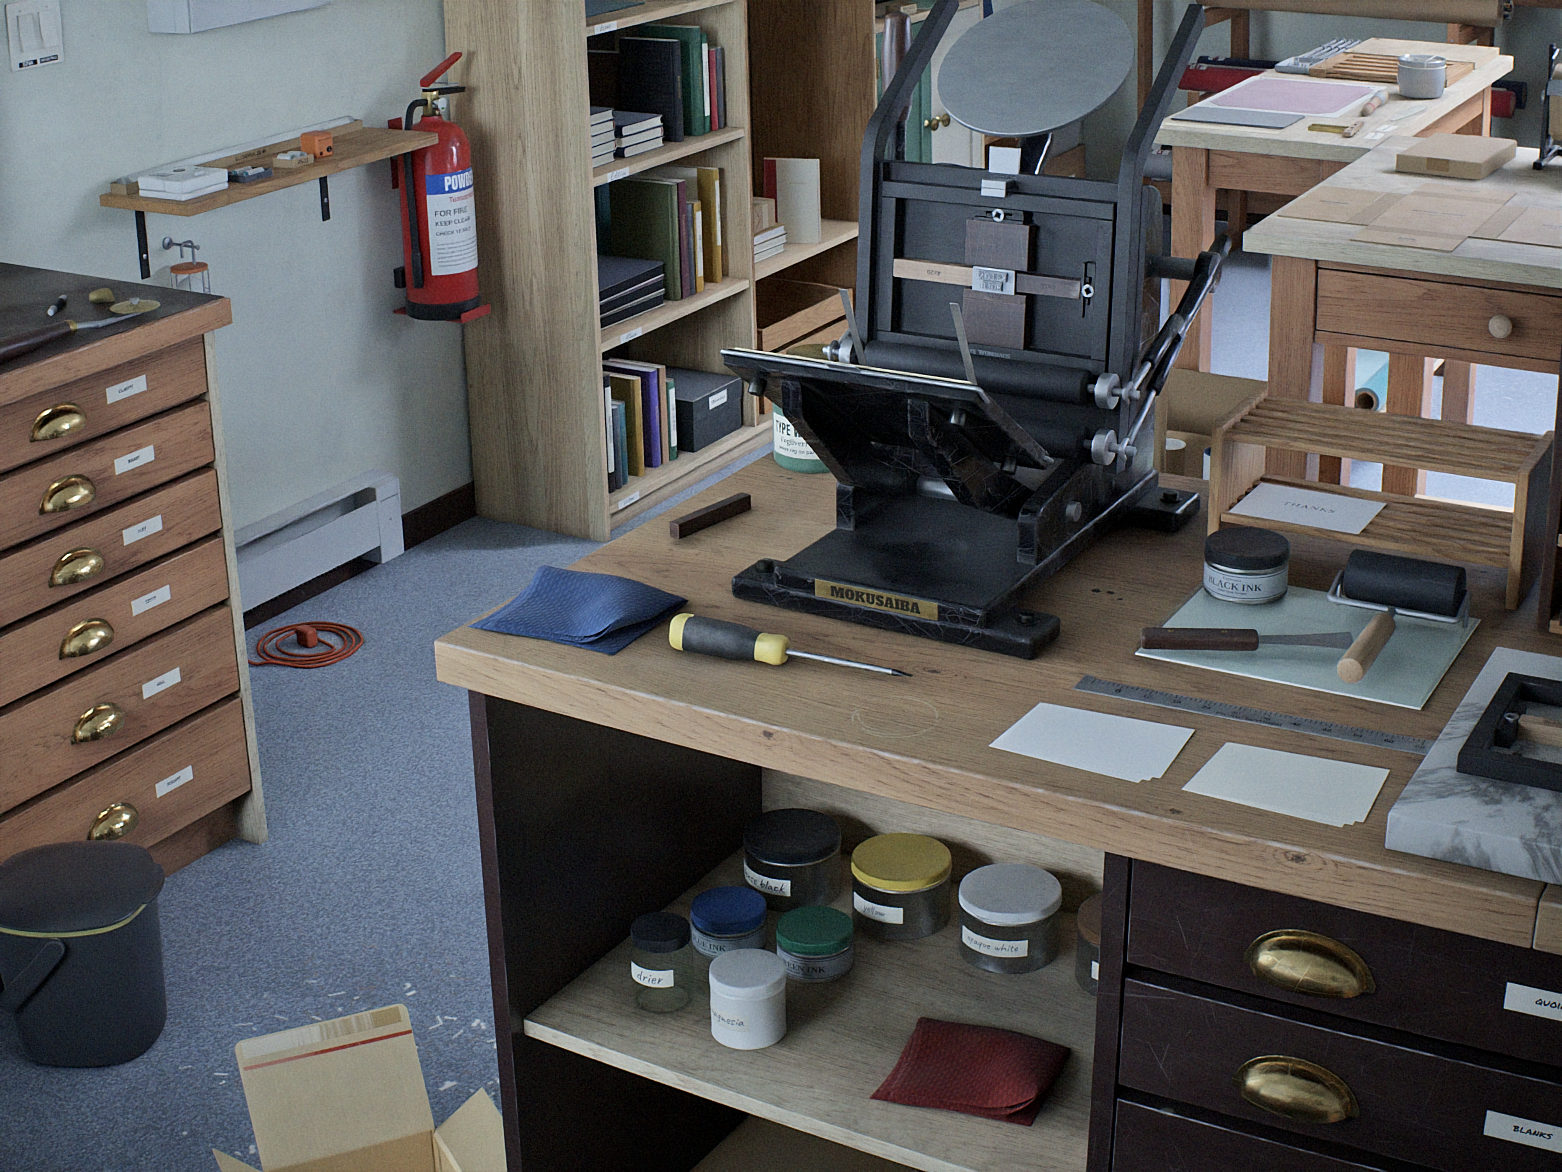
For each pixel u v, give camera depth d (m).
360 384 4.421
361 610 4.291
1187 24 2.024
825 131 5.396
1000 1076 1.921
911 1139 1.872
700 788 2.310
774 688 1.826
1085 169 7.303
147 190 3.738
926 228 2.085
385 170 4.402
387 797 3.538
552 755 2.075
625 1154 2.281
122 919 2.751
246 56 4.037
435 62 4.487
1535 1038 1.475
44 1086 2.767
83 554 3.004
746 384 5.008
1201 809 1.584
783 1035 2.039
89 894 2.778
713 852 2.350
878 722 1.755
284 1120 2.359
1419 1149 1.550
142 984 2.808
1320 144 3.871
